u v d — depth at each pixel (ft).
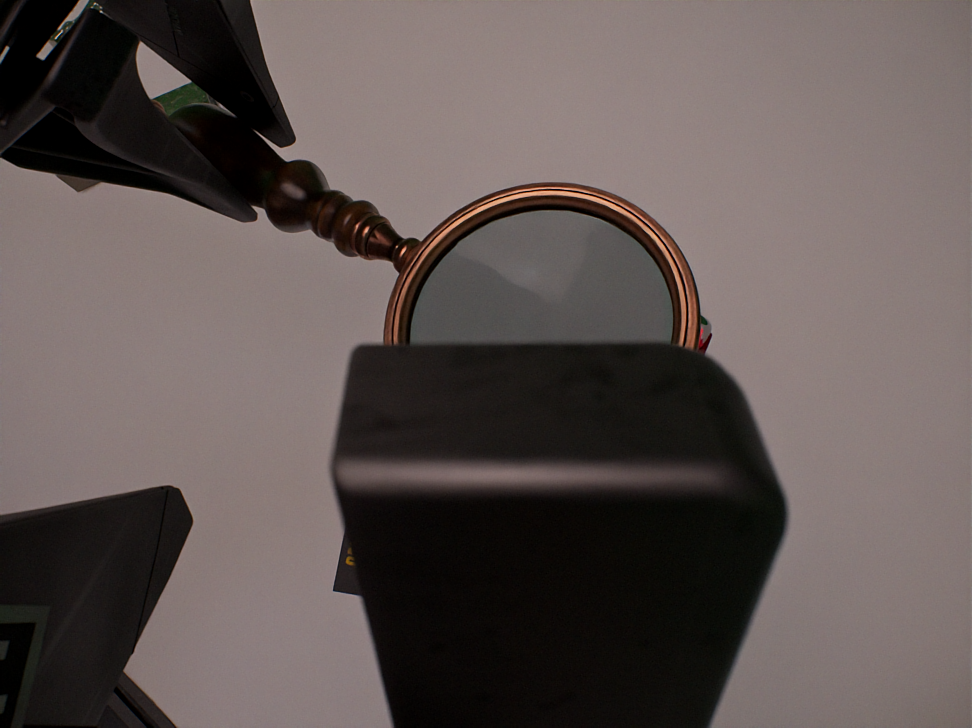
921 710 1.340
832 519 1.444
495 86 1.804
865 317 1.539
